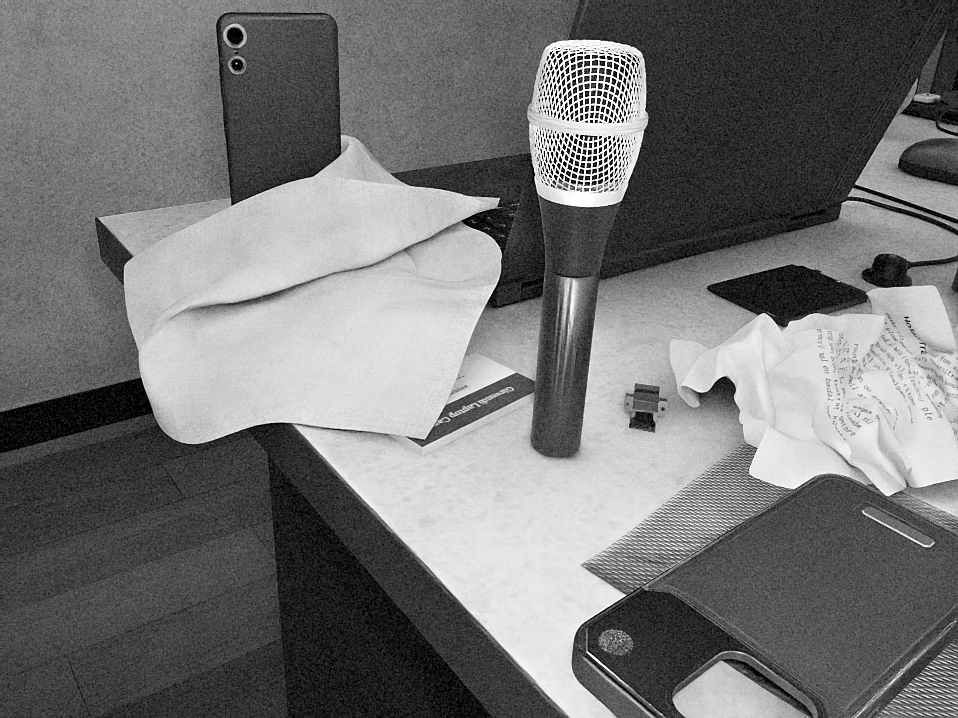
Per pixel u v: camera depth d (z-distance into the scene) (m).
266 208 0.596
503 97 2.156
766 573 0.336
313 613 0.767
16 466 1.750
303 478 0.440
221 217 0.610
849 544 0.353
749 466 0.422
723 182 0.623
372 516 0.380
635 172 0.558
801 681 0.291
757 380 0.427
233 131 0.592
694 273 0.641
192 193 1.806
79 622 1.392
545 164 0.357
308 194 0.598
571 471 0.414
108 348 1.833
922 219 0.775
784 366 0.440
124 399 1.894
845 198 0.746
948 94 1.226
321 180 0.605
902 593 0.329
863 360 0.510
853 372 0.480
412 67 1.981
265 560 1.537
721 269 0.650
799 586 0.331
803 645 0.305
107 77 1.627
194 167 1.787
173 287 0.572
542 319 0.397
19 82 1.549
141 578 1.485
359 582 0.660
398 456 0.419
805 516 0.368
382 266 0.595
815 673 0.294
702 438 0.444
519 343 0.529
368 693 0.701
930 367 0.451
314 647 0.787
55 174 1.642
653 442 0.439
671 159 0.570
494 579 0.346
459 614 0.334
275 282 0.547
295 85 0.592
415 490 0.396
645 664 0.294
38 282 1.701
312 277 0.561
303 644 0.812
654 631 0.307
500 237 0.638
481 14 2.029
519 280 0.573
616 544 0.367
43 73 1.565
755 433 0.416
